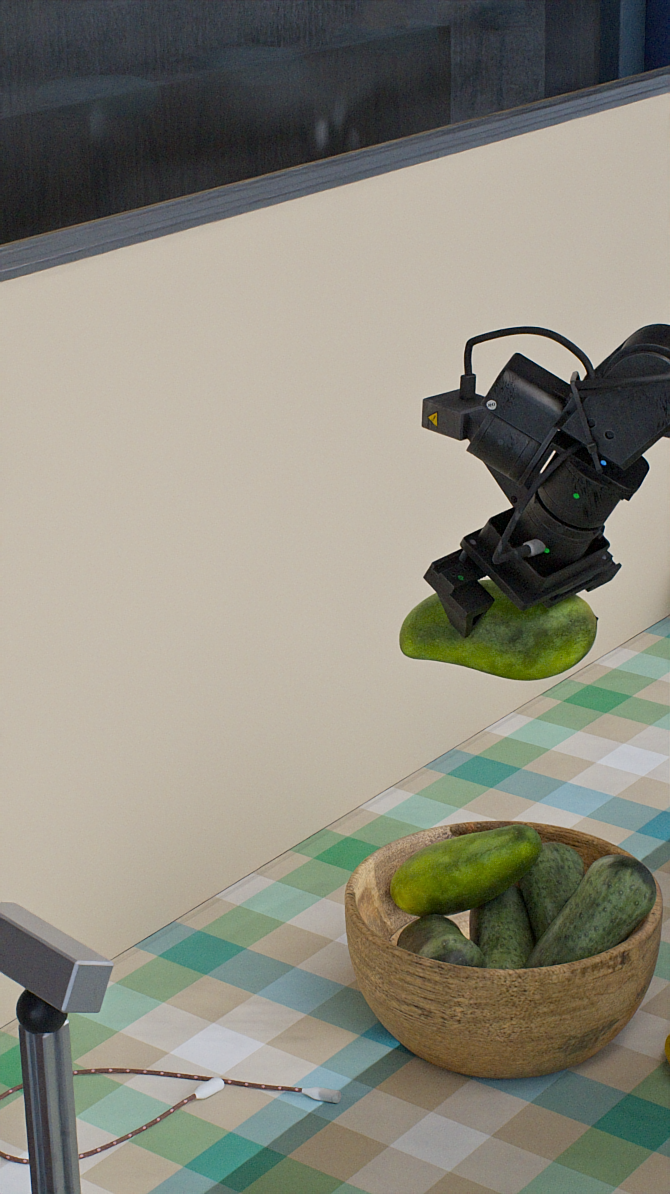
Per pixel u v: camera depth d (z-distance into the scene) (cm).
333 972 193.4
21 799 182.6
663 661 253.4
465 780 226.8
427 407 170.0
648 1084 177.1
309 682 211.0
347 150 231.5
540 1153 169.0
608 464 160.5
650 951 177.0
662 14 265.7
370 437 210.7
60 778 185.9
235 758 204.3
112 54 201.7
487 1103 175.1
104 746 189.5
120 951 196.8
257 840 209.6
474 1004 171.8
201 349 188.9
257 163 220.6
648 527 257.4
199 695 198.3
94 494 182.1
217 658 199.2
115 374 181.2
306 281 198.3
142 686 191.8
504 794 223.8
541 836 192.5
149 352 183.8
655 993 189.3
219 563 196.7
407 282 210.4
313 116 226.0
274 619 204.7
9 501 174.5
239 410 194.6
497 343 224.6
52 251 170.0
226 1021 186.6
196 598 195.2
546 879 185.0
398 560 218.6
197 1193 165.4
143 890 197.6
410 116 238.8
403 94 237.1
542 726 238.3
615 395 155.8
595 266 236.5
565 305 233.3
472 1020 172.5
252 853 209.4
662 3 265.3
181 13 207.7
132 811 194.2
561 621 169.9
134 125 205.8
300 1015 187.3
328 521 208.2
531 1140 170.6
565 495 161.0
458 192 213.9
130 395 183.1
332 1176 166.9
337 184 195.7
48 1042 121.6
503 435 160.5
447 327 217.1
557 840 192.0
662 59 267.4
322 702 213.4
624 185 237.7
